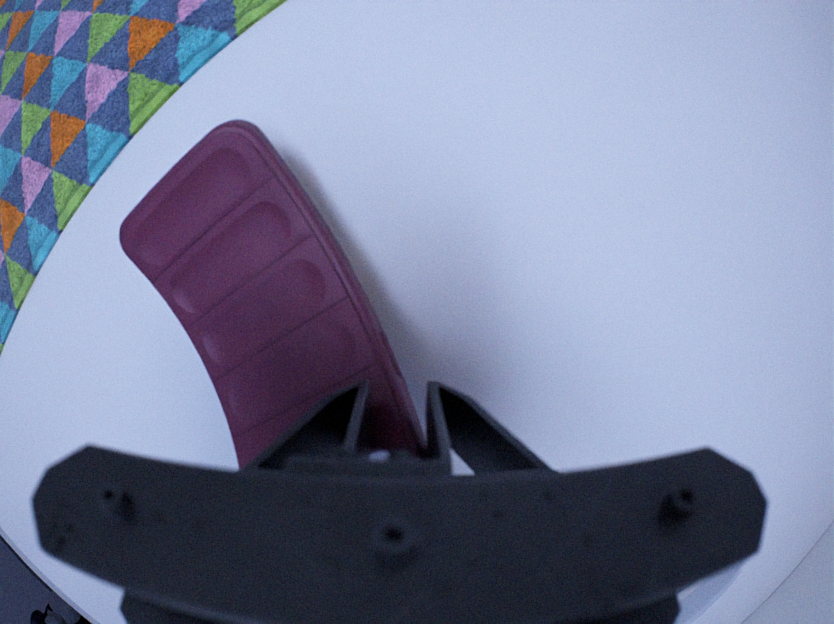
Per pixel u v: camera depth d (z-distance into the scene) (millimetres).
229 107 156
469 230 179
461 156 172
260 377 141
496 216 179
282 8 146
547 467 84
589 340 197
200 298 141
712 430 223
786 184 188
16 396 173
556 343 195
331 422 104
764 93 172
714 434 224
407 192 173
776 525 280
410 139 168
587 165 177
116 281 168
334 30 152
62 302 166
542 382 199
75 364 174
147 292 171
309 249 132
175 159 159
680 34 161
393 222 176
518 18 157
